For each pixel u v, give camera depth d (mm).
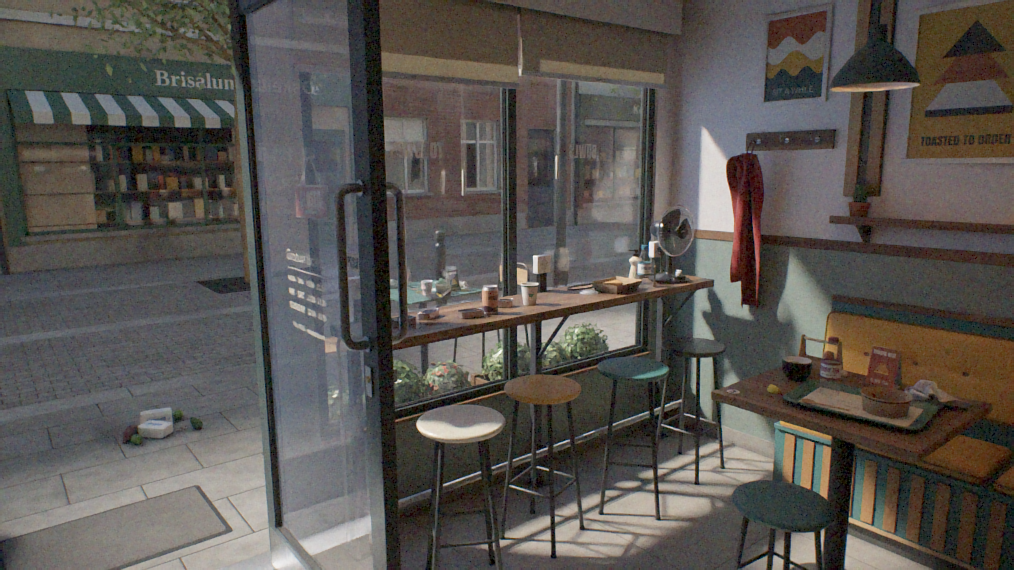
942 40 2711
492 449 3256
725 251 3621
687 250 3816
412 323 2564
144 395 4626
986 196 2658
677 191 3824
